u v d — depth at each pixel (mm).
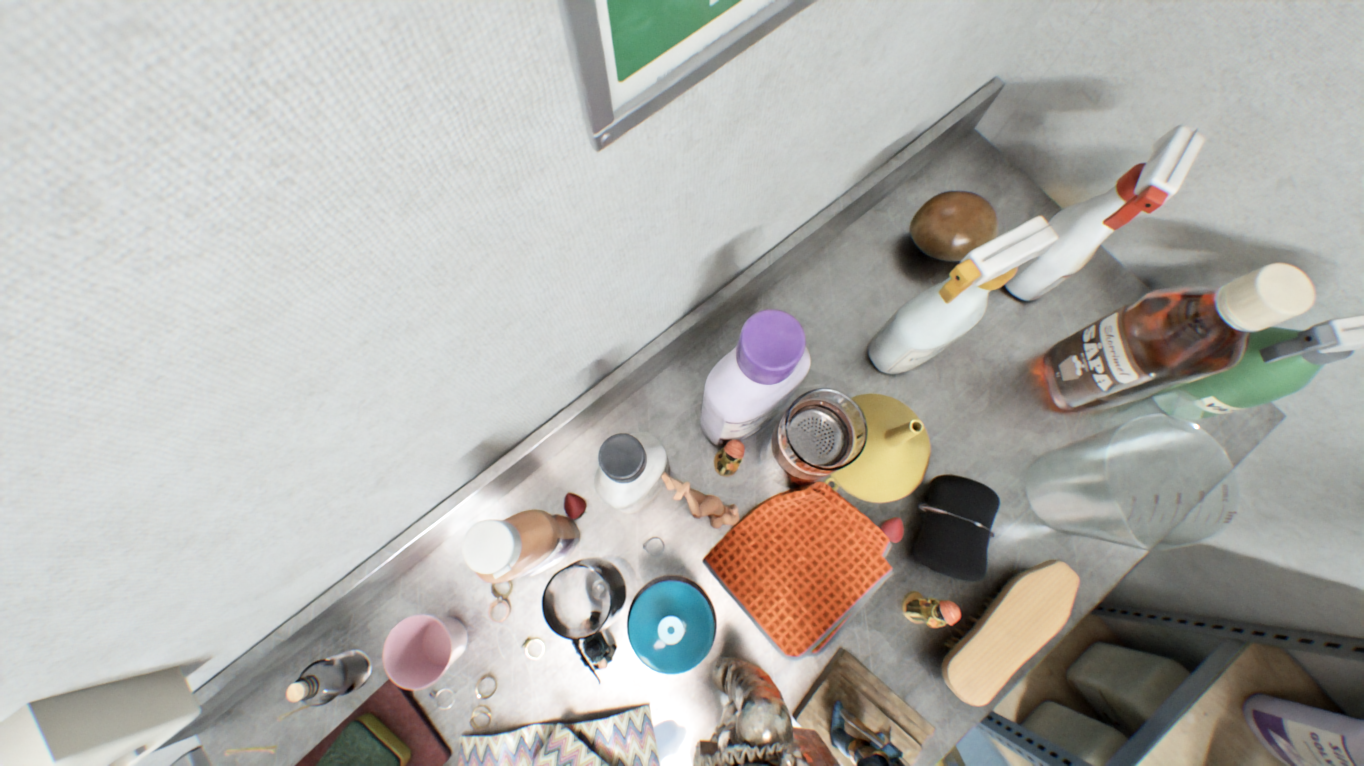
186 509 330
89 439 247
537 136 282
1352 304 592
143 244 198
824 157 559
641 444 482
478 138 258
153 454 279
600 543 670
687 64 305
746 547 657
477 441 543
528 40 236
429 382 399
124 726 424
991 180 781
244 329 256
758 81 374
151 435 269
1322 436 700
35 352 203
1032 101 734
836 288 745
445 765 615
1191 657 1200
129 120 168
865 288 744
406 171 247
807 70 405
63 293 193
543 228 345
